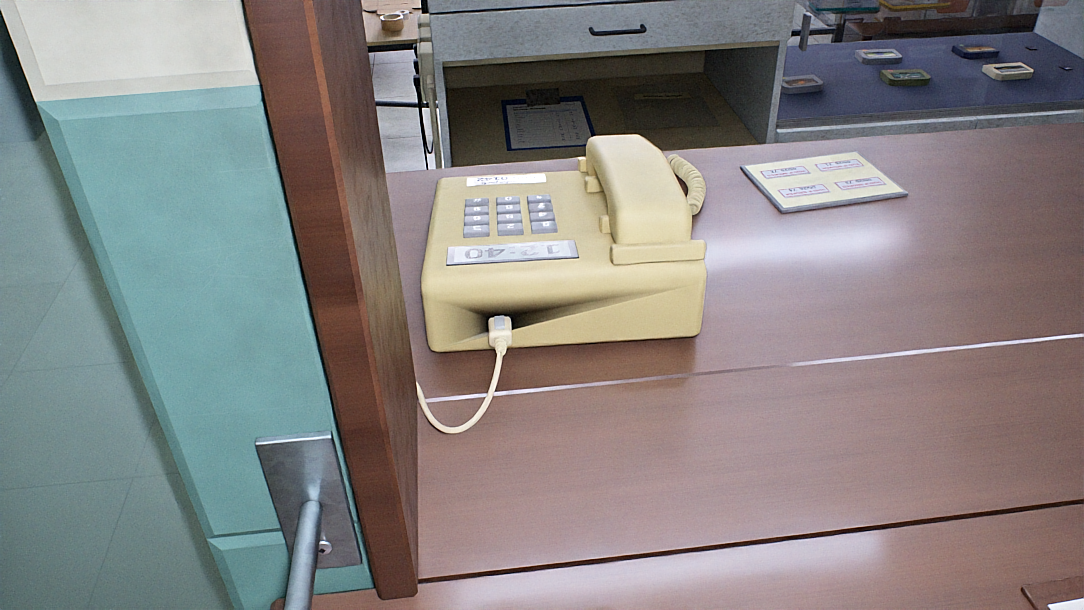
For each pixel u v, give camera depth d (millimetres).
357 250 281
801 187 683
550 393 495
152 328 298
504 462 452
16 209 2724
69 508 1689
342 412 314
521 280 496
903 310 552
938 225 638
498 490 436
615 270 499
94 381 2010
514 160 2011
